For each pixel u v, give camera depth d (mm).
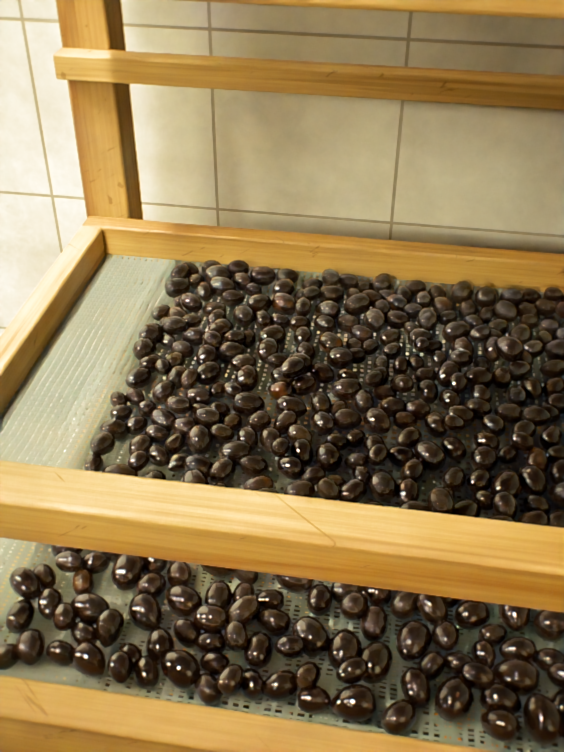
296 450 600
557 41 823
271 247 812
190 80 733
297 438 613
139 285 807
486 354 699
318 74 712
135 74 737
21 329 689
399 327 737
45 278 751
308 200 965
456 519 311
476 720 454
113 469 578
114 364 702
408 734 447
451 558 298
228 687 448
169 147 954
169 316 742
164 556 321
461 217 948
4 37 909
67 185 1004
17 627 487
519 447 604
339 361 682
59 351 716
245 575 516
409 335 716
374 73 705
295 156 936
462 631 503
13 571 505
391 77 704
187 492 322
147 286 798
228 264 796
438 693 451
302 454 598
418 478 584
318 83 716
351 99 889
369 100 886
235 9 854
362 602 490
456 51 843
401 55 854
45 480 326
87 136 804
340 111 898
